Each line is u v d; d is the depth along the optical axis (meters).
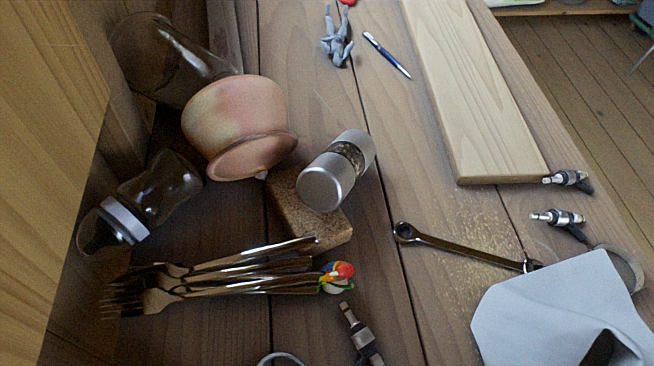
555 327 0.364
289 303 0.414
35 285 0.246
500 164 0.514
